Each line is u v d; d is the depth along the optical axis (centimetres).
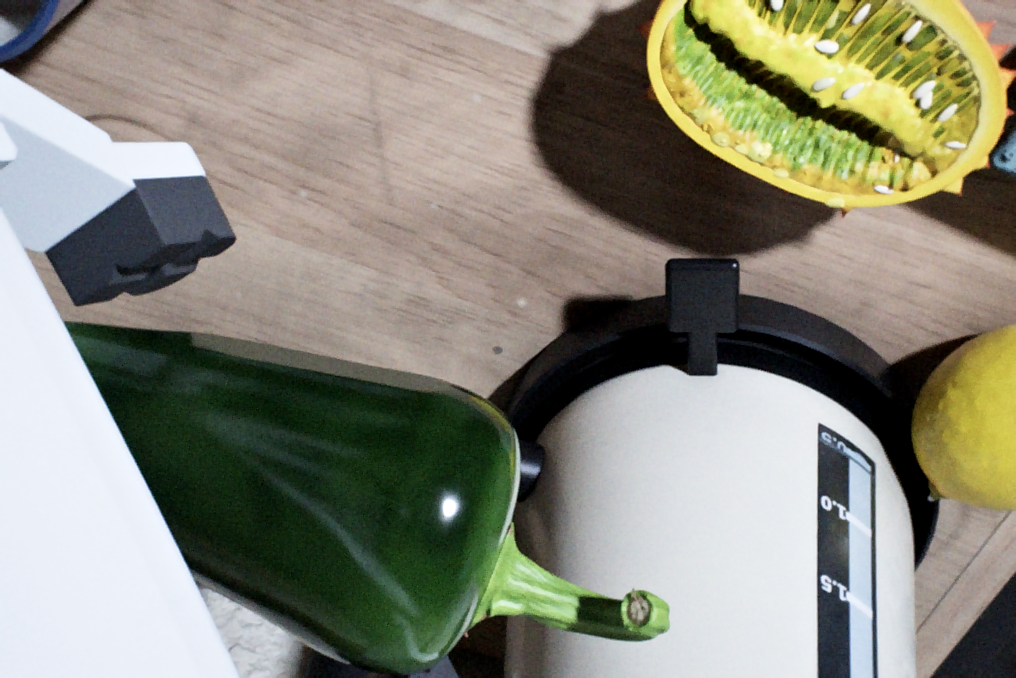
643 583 37.6
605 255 46.6
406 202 46.7
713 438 41.7
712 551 38.0
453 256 47.8
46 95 46.6
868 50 36.7
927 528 48.9
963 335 46.2
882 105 37.2
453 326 49.7
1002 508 43.4
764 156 38.7
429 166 45.6
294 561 14.0
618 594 37.7
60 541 10.7
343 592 14.0
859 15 35.9
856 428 44.5
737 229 45.1
